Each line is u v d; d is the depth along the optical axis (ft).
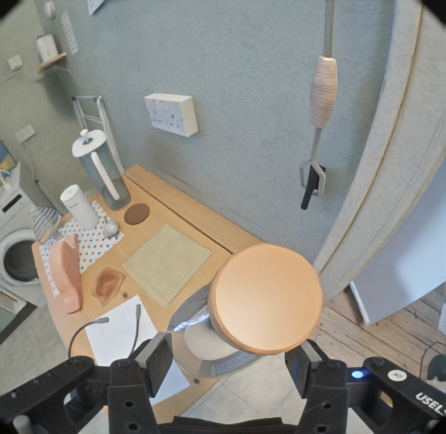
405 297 1.985
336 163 0.867
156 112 1.431
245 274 0.182
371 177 0.693
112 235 1.929
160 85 1.346
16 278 2.947
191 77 1.106
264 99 0.909
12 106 2.738
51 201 4.619
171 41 0.971
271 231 1.617
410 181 0.587
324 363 0.209
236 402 2.592
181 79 1.171
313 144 0.732
